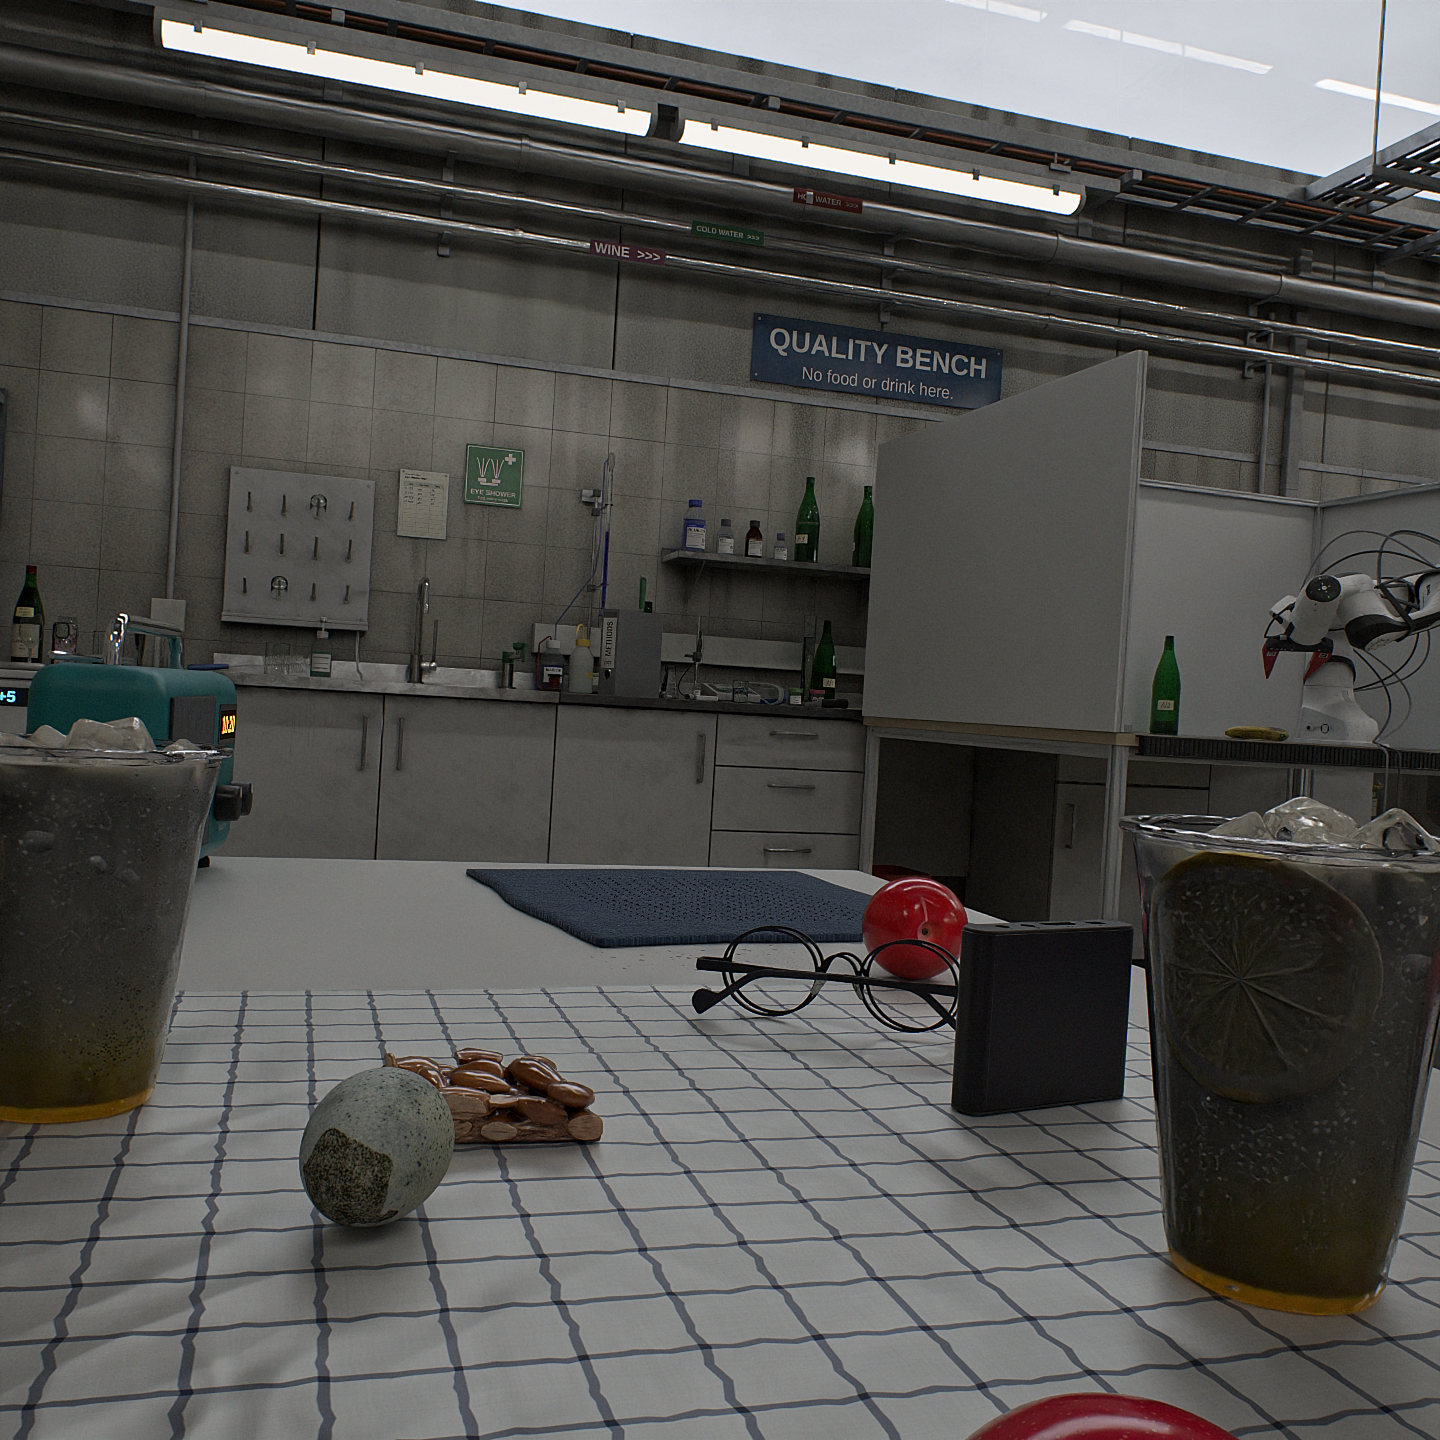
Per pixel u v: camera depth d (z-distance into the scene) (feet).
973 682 11.654
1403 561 14.333
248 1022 1.968
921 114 15.376
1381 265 18.637
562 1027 2.048
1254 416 18.122
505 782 13.151
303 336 14.532
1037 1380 1.037
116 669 2.810
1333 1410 1.013
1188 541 14.961
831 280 15.889
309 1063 1.776
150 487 14.141
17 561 13.793
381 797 12.810
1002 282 16.522
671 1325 1.092
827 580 16.393
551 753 13.276
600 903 3.222
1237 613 15.200
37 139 13.739
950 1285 1.201
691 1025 2.109
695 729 13.701
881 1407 0.983
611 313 15.523
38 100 13.731
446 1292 1.128
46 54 13.301
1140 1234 1.338
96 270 13.933
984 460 11.674
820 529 16.348
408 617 14.951
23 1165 1.356
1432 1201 1.486
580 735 13.355
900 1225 1.335
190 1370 0.977
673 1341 1.065
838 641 16.457
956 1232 1.325
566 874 3.686
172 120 14.104
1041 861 15.166
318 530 14.577
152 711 2.802
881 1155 1.543
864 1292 1.176
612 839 13.480
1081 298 16.872
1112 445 9.919
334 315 14.632
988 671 11.425
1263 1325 1.148
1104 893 9.846
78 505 13.945
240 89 13.832
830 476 16.367
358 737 12.733
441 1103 1.272
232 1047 1.831
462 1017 2.074
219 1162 1.397
